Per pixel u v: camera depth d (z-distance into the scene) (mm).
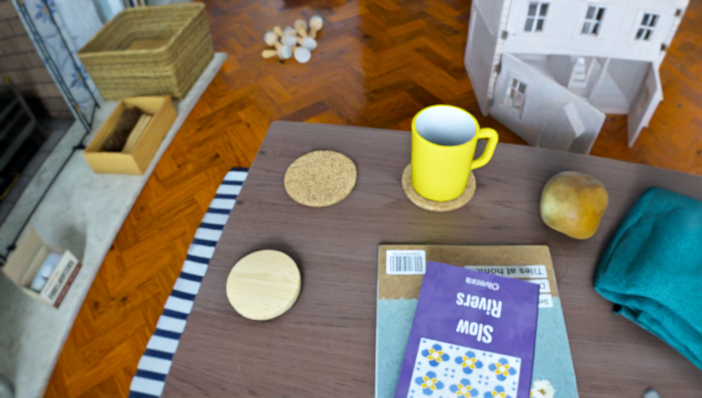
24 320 859
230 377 430
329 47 1541
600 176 605
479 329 431
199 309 473
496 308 444
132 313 922
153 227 1061
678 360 447
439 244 531
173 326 897
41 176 1129
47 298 844
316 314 475
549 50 1140
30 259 855
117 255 1009
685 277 436
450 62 1496
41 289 846
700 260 450
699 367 417
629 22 1066
